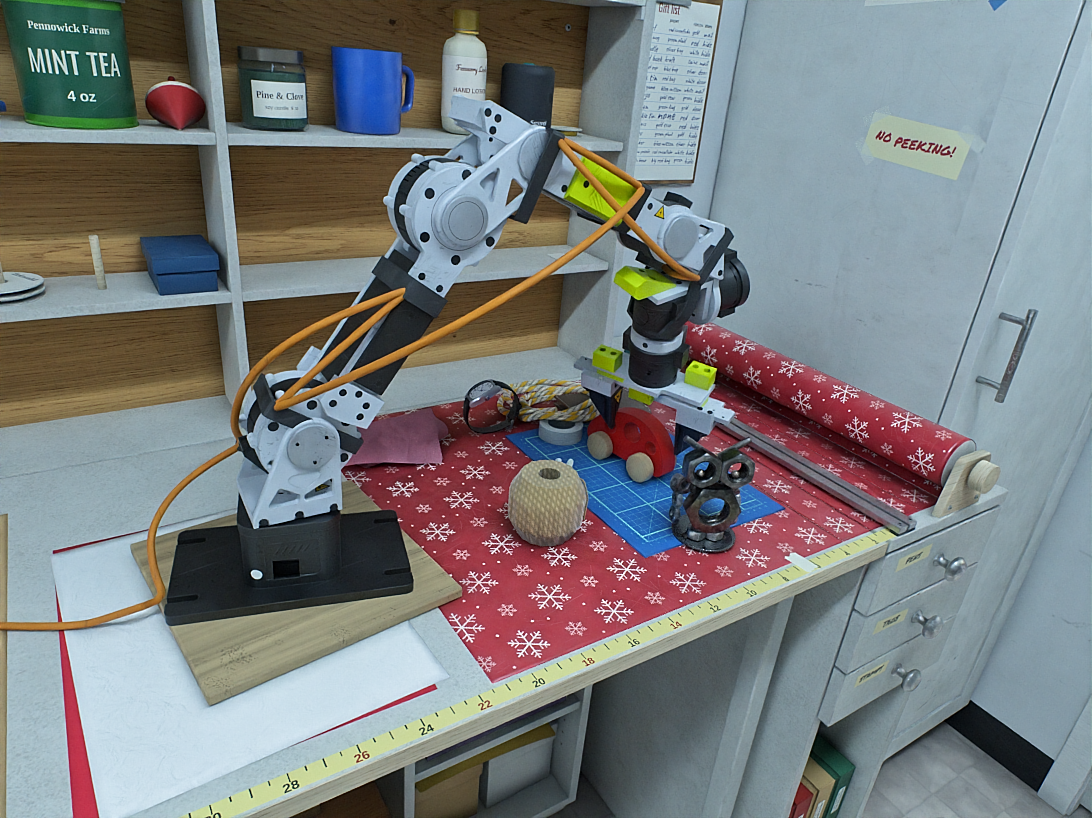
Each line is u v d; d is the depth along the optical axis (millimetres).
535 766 1443
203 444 927
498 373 1210
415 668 622
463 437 1000
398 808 1216
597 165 658
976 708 1726
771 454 1008
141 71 852
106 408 979
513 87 1018
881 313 1155
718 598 738
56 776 508
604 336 1222
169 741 539
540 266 1120
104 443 909
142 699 570
